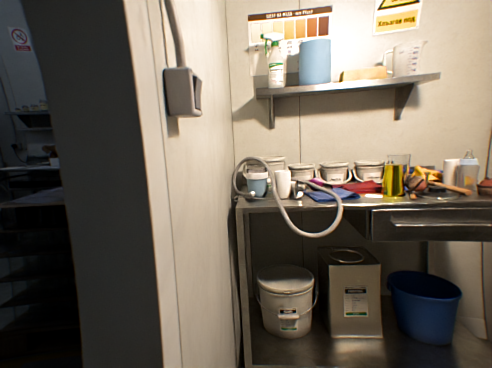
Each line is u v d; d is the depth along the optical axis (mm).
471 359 1430
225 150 1360
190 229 640
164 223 461
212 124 1012
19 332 1891
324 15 1643
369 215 1298
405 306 1487
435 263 1831
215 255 953
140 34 408
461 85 1668
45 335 2059
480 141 1707
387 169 1315
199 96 551
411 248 1825
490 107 1679
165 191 472
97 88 387
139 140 395
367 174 1576
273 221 1849
